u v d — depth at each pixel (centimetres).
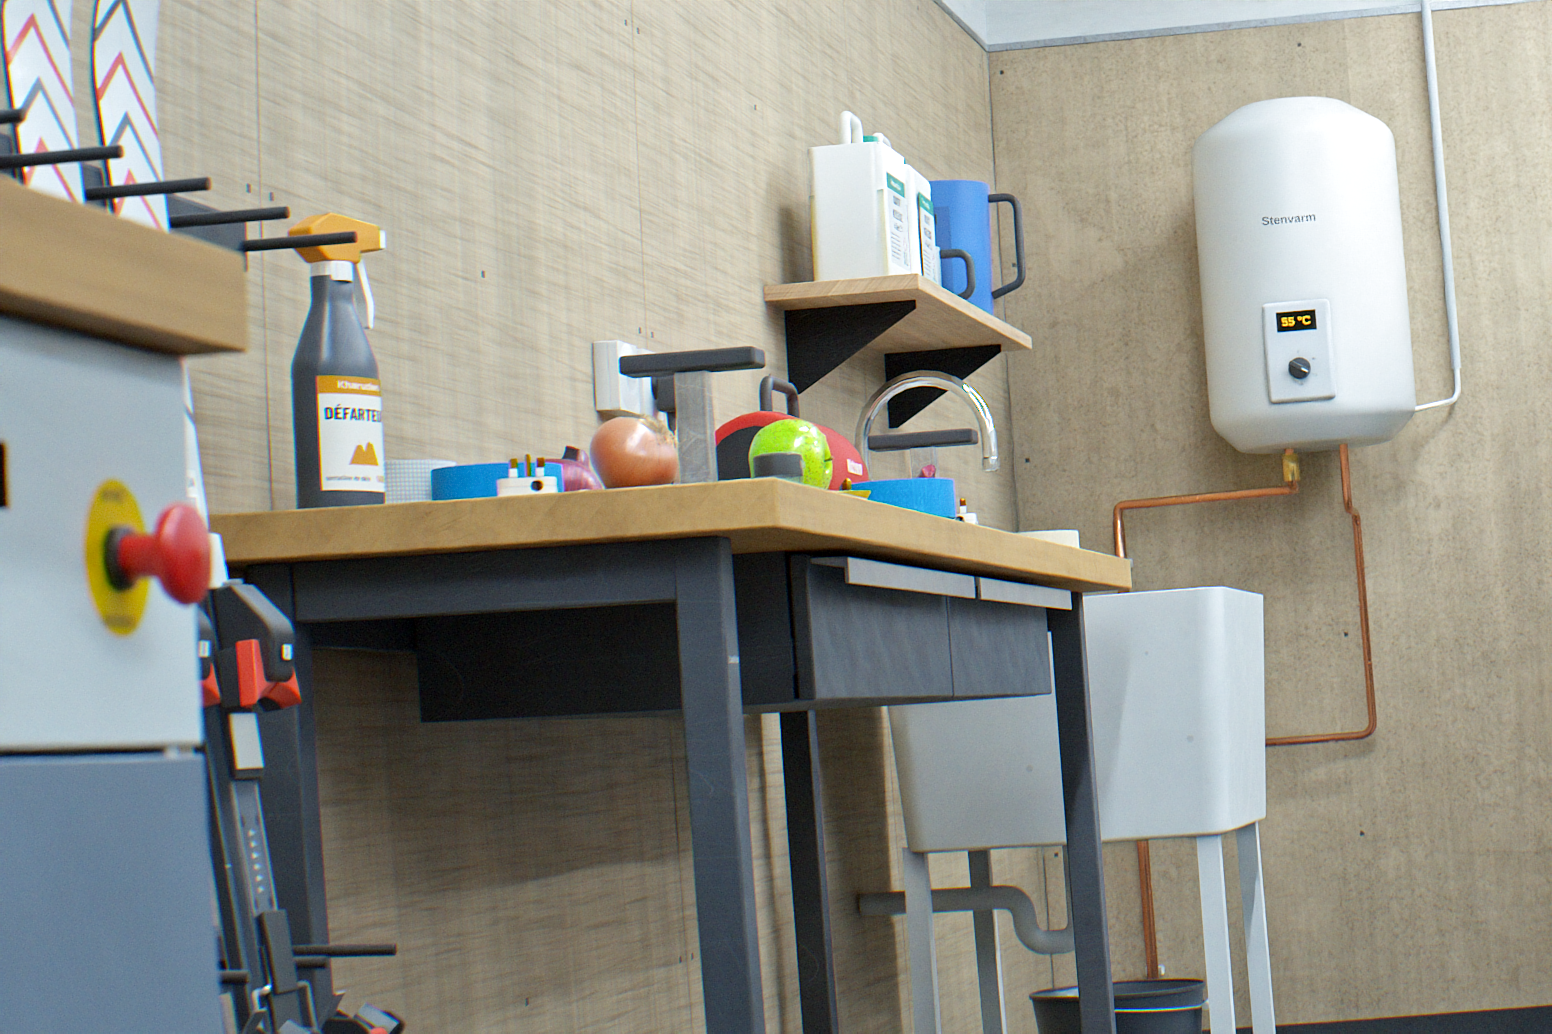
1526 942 634.0
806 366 483.4
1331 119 627.6
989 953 509.3
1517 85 663.4
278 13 301.7
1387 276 627.7
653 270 419.0
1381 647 646.2
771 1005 434.9
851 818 492.2
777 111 492.8
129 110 244.9
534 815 349.4
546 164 379.1
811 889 440.8
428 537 268.3
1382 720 643.7
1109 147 667.6
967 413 615.8
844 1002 474.5
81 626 119.2
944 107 622.6
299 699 239.9
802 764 443.8
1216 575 651.1
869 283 473.0
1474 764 640.8
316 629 278.5
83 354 122.2
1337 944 636.7
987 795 465.5
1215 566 651.4
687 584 270.1
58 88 232.6
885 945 504.3
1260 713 508.5
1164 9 671.6
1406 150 662.9
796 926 440.0
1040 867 640.4
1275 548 651.1
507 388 357.2
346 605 272.4
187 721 127.7
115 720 121.1
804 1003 438.1
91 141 258.6
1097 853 438.9
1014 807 465.0
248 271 288.7
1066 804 440.2
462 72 352.7
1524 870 636.5
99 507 121.9
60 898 114.3
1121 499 655.2
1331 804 641.6
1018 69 671.8
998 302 658.8
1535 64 663.8
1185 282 661.7
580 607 273.7
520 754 347.4
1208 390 632.7
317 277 280.2
